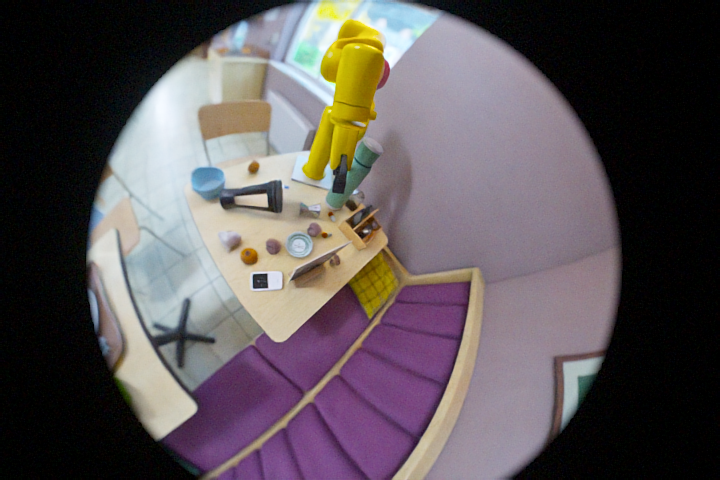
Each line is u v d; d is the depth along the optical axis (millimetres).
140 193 400
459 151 456
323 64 119
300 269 276
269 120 559
